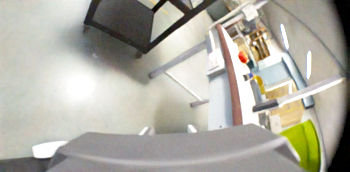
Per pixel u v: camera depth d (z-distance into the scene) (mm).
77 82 776
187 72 1627
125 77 1026
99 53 956
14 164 286
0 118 396
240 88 382
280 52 3515
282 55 3193
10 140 396
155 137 52
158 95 1170
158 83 1226
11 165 275
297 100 1730
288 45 2689
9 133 406
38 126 532
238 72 451
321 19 654
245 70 636
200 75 1838
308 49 1419
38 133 517
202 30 2873
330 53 680
